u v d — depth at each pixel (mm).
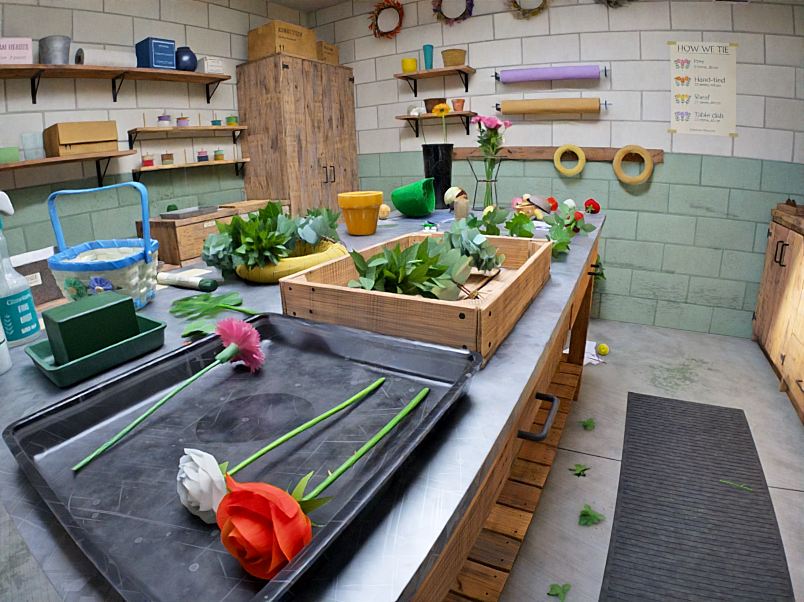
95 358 466
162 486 290
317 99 3014
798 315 1620
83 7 1845
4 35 1525
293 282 579
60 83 1854
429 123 3168
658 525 1156
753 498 1159
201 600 198
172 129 2394
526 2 2534
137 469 307
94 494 273
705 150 2255
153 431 360
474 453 332
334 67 3122
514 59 2705
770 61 1875
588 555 1102
